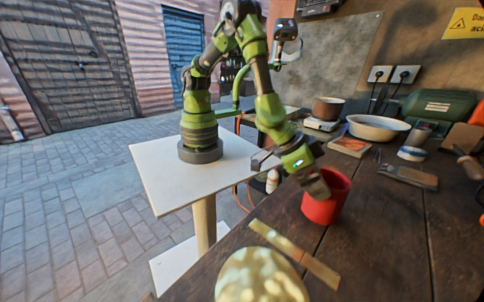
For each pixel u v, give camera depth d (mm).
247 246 332
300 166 323
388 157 659
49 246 1234
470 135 641
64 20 2694
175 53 4022
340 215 404
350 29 1050
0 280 1056
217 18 4432
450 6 812
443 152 701
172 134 3053
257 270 294
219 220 1428
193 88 547
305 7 1103
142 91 3669
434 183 490
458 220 405
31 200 1617
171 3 3566
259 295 263
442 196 474
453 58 849
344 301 263
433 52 881
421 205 442
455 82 866
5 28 2368
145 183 514
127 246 1222
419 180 500
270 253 320
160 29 3562
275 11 1302
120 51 3272
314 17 1152
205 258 311
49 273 1084
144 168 584
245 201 1627
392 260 318
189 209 1533
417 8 874
